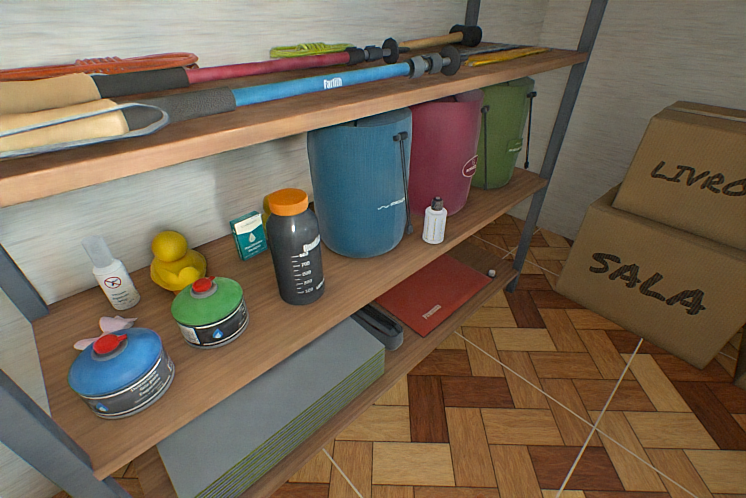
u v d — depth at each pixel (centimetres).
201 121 38.7
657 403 103.9
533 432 96.7
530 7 134.4
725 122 96.9
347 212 70.3
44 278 63.9
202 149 35.3
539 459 91.0
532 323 129.1
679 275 107.7
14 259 59.8
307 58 58.5
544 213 178.9
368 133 61.3
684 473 88.6
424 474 88.0
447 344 121.0
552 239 174.3
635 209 114.0
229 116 40.4
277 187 90.1
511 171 105.6
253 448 70.0
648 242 110.8
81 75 40.7
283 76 60.8
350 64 65.9
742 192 94.0
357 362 86.9
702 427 98.2
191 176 74.2
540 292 142.8
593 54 137.8
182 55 56.4
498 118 94.5
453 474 88.0
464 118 77.7
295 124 41.4
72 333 60.1
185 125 37.5
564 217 172.3
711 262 100.5
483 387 107.8
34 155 30.2
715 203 99.0
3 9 47.7
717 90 117.4
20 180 27.0
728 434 96.7
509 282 140.3
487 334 124.7
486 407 102.5
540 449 93.1
